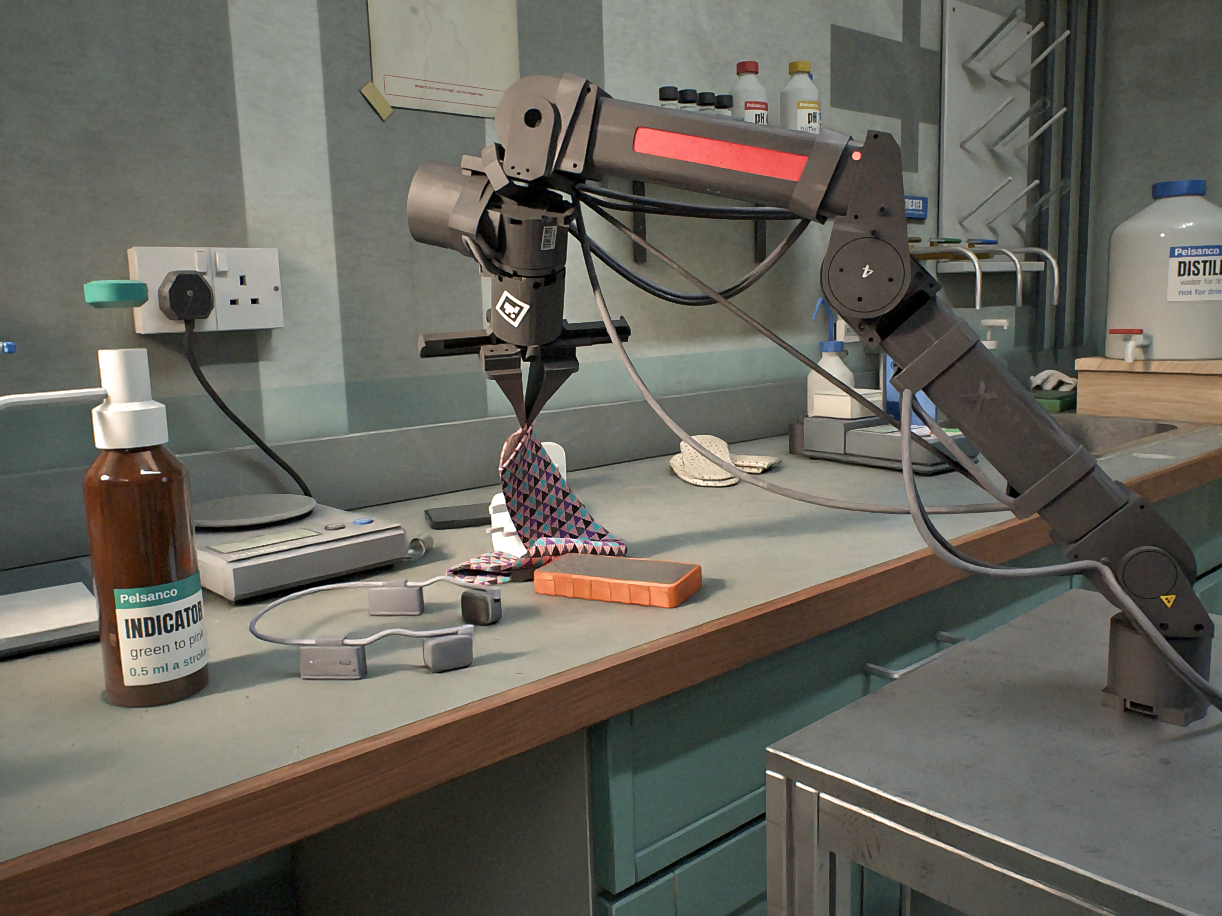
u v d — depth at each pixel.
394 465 1.189
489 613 0.720
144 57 0.982
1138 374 1.707
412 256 1.198
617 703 0.648
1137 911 0.469
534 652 0.666
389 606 0.754
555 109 0.678
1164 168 2.284
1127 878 0.479
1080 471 0.638
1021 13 2.085
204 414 1.054
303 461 1.113
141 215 0.994
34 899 0.428
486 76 1.240
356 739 0.540
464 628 0.639
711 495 1.177
